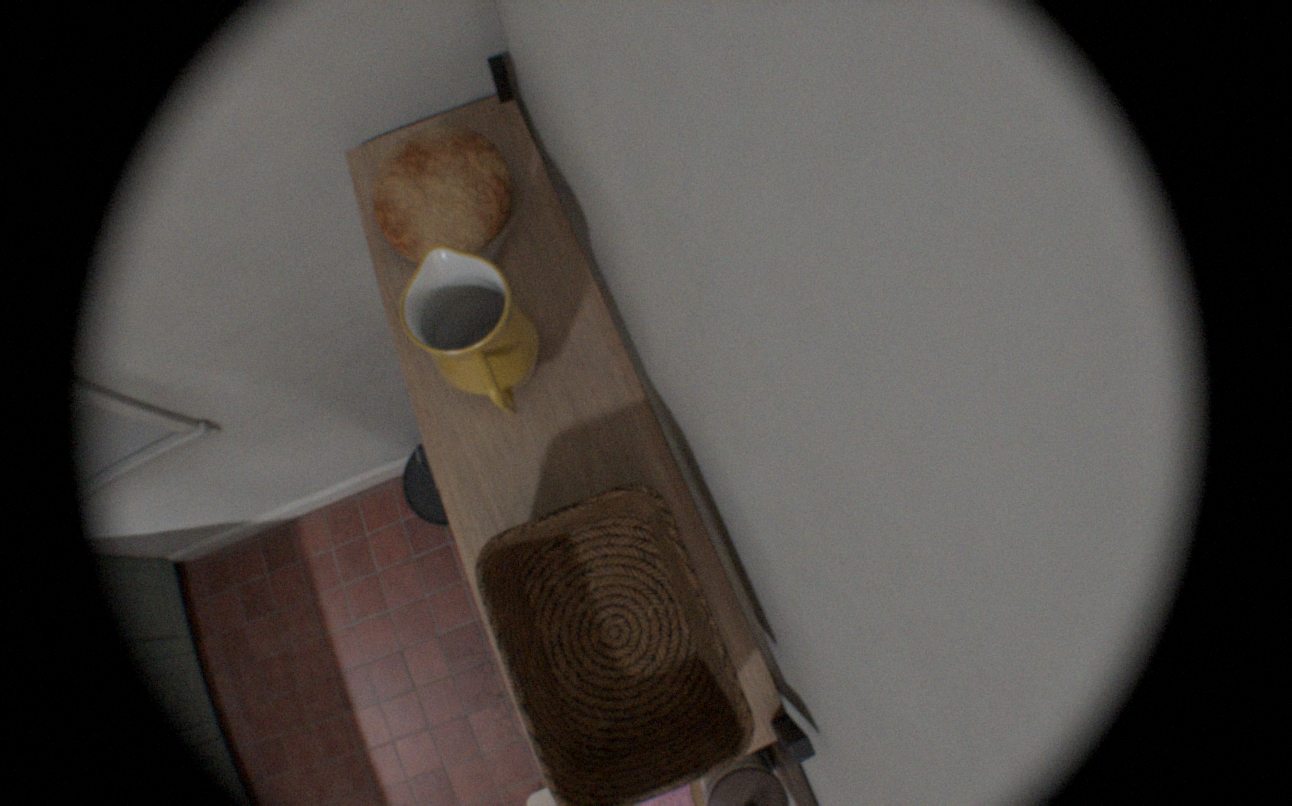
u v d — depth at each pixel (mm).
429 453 514
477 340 539
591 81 302
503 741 1833
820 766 463
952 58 78
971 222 90
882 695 231
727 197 190
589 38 268
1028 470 99
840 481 192
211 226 646
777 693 459
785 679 468
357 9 480
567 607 473
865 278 130
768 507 302
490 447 517
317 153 629
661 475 511
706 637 417
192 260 680
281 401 1176
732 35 139
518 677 388
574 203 578
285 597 1952
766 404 237
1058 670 106
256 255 738
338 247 808
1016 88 69
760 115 144
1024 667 119
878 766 277
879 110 100
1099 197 64
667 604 475
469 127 624
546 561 483
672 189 244
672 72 188
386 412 1500
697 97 178
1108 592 86
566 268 571
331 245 797
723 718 420
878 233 118
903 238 110
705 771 366
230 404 1083
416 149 522
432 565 2002
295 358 1042
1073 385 81
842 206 127
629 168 302
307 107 561
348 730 1825
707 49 156
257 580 1966
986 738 148
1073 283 74
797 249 157
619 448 518
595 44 263
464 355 404
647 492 421
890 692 220
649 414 528
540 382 535
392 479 2089
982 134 79
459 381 458
